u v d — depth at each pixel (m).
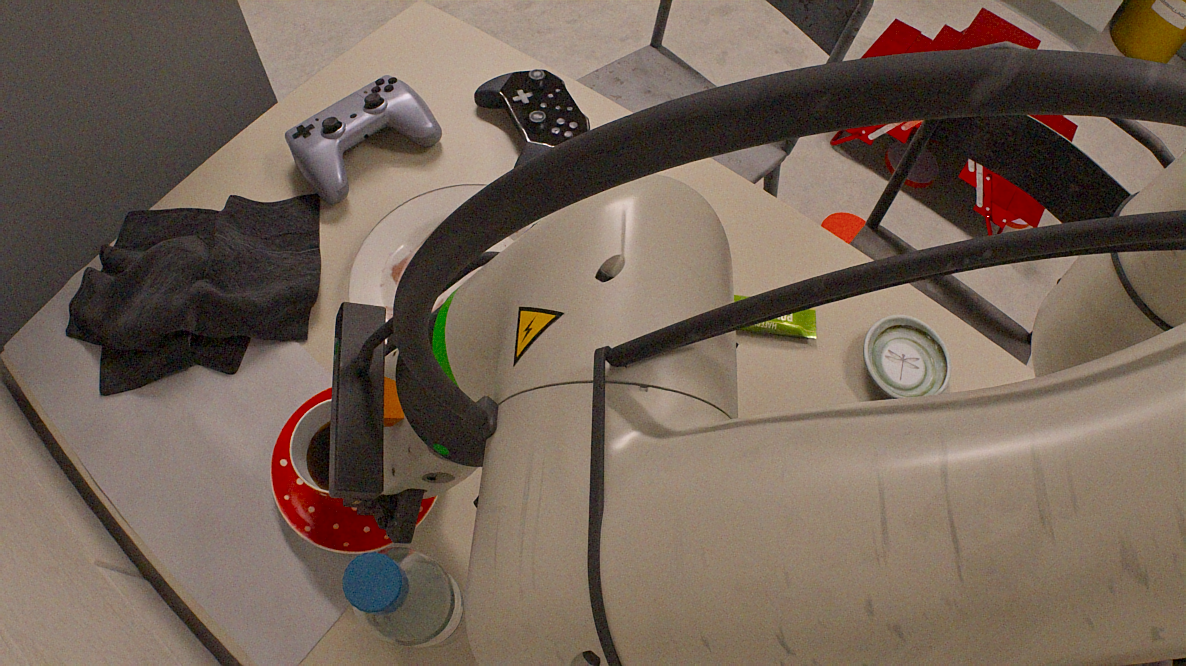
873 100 0.067
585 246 0.285
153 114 0.743
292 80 1.833
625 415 0.244
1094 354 0.420
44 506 0.490
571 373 0.256
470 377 0.338
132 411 0.616
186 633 0.534
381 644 0.536
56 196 0.684
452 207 0.718
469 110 0.804
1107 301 0.393
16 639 0.295
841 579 0.168
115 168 0.738
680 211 0.298
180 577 0.548
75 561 0.458
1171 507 0.127
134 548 0.611
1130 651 0.139
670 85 1.236
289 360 0.647
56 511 0.511
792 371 0.665
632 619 0.198
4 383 0.647
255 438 0.612
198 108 0.797
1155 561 0.128
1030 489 0.151
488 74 0.834
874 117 0.069
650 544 0.200
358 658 0.529
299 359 0.648
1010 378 0.668
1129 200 0.396
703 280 0.287
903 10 2.099
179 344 0.627
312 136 0.718
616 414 0.244
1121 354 0.164
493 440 0.268
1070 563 0.141
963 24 2.094
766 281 0.710
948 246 0.177
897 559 0.163
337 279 0.693
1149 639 0.133
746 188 0.765
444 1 2.001
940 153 1.798
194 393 0.627
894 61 0.066
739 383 0.657
